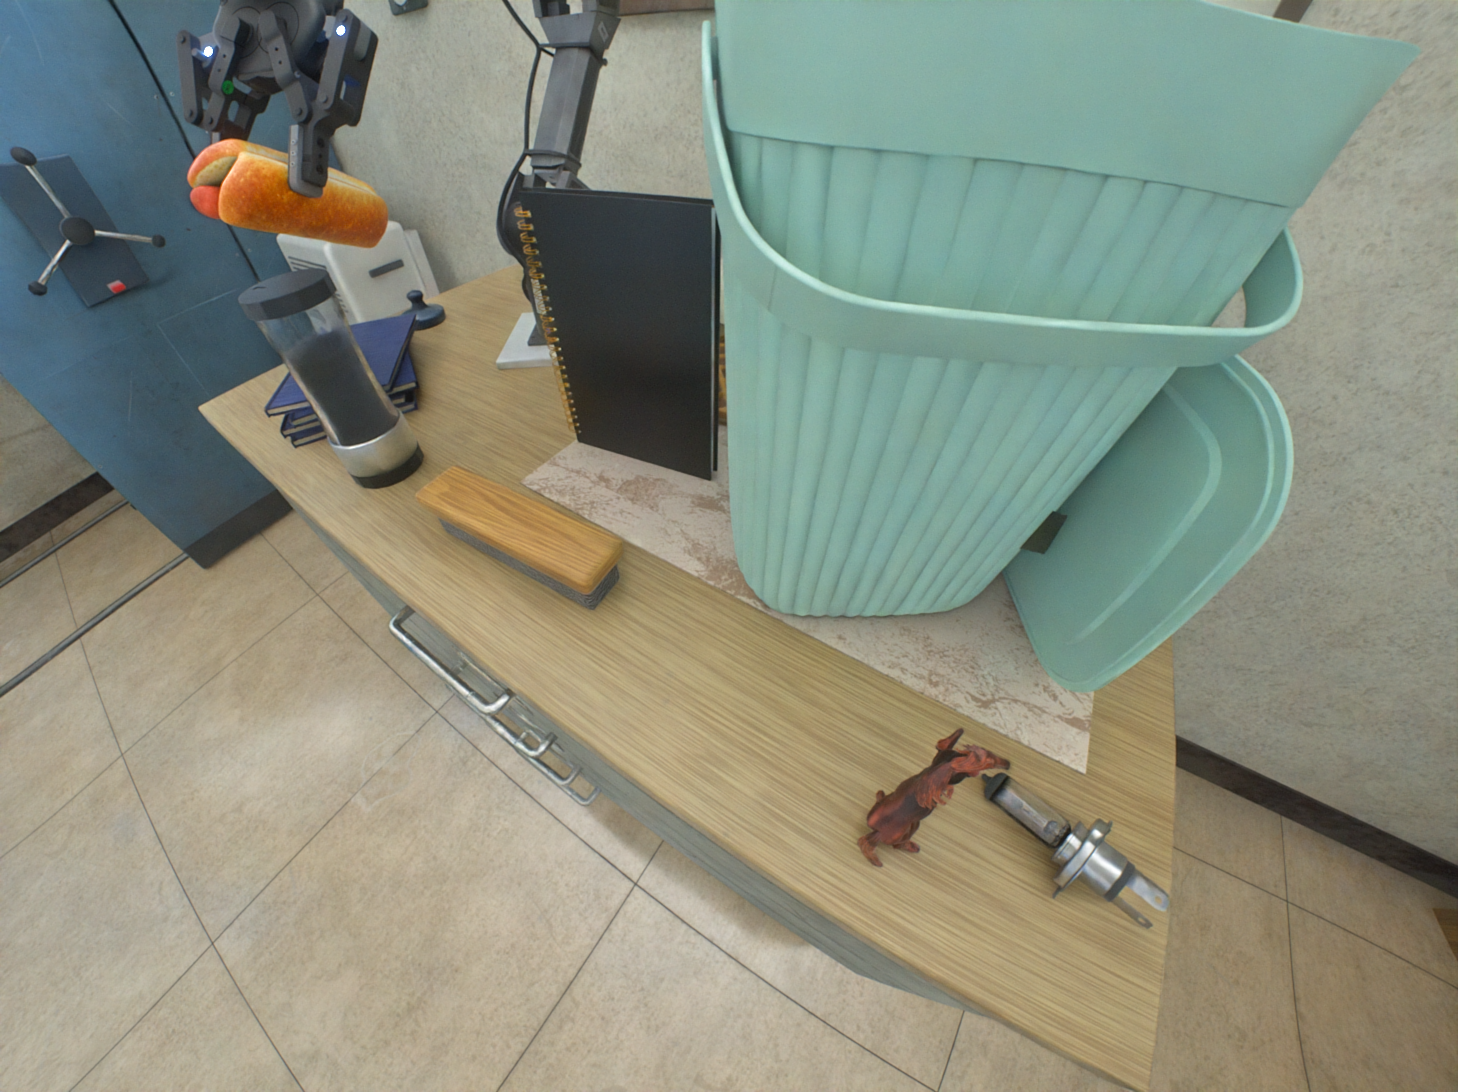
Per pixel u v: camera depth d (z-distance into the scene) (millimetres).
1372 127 321
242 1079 573
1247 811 860
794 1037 669
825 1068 639
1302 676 668
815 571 249
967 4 83
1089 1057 160
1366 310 397
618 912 793
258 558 1348
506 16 704
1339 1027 601
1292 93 87
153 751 930
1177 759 927
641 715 271
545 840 871
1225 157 99
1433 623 507
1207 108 91
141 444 1051
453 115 903
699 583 337
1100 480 228
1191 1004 649
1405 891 719
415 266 1117
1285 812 835
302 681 1080
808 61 99
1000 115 98
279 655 1125
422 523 376
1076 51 86
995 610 317
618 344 345
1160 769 243
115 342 927
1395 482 460
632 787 395
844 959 474
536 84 766
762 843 226
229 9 208
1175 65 86
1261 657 696
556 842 870
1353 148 335
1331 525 531
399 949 733
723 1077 633
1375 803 703
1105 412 170
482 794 925
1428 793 632
